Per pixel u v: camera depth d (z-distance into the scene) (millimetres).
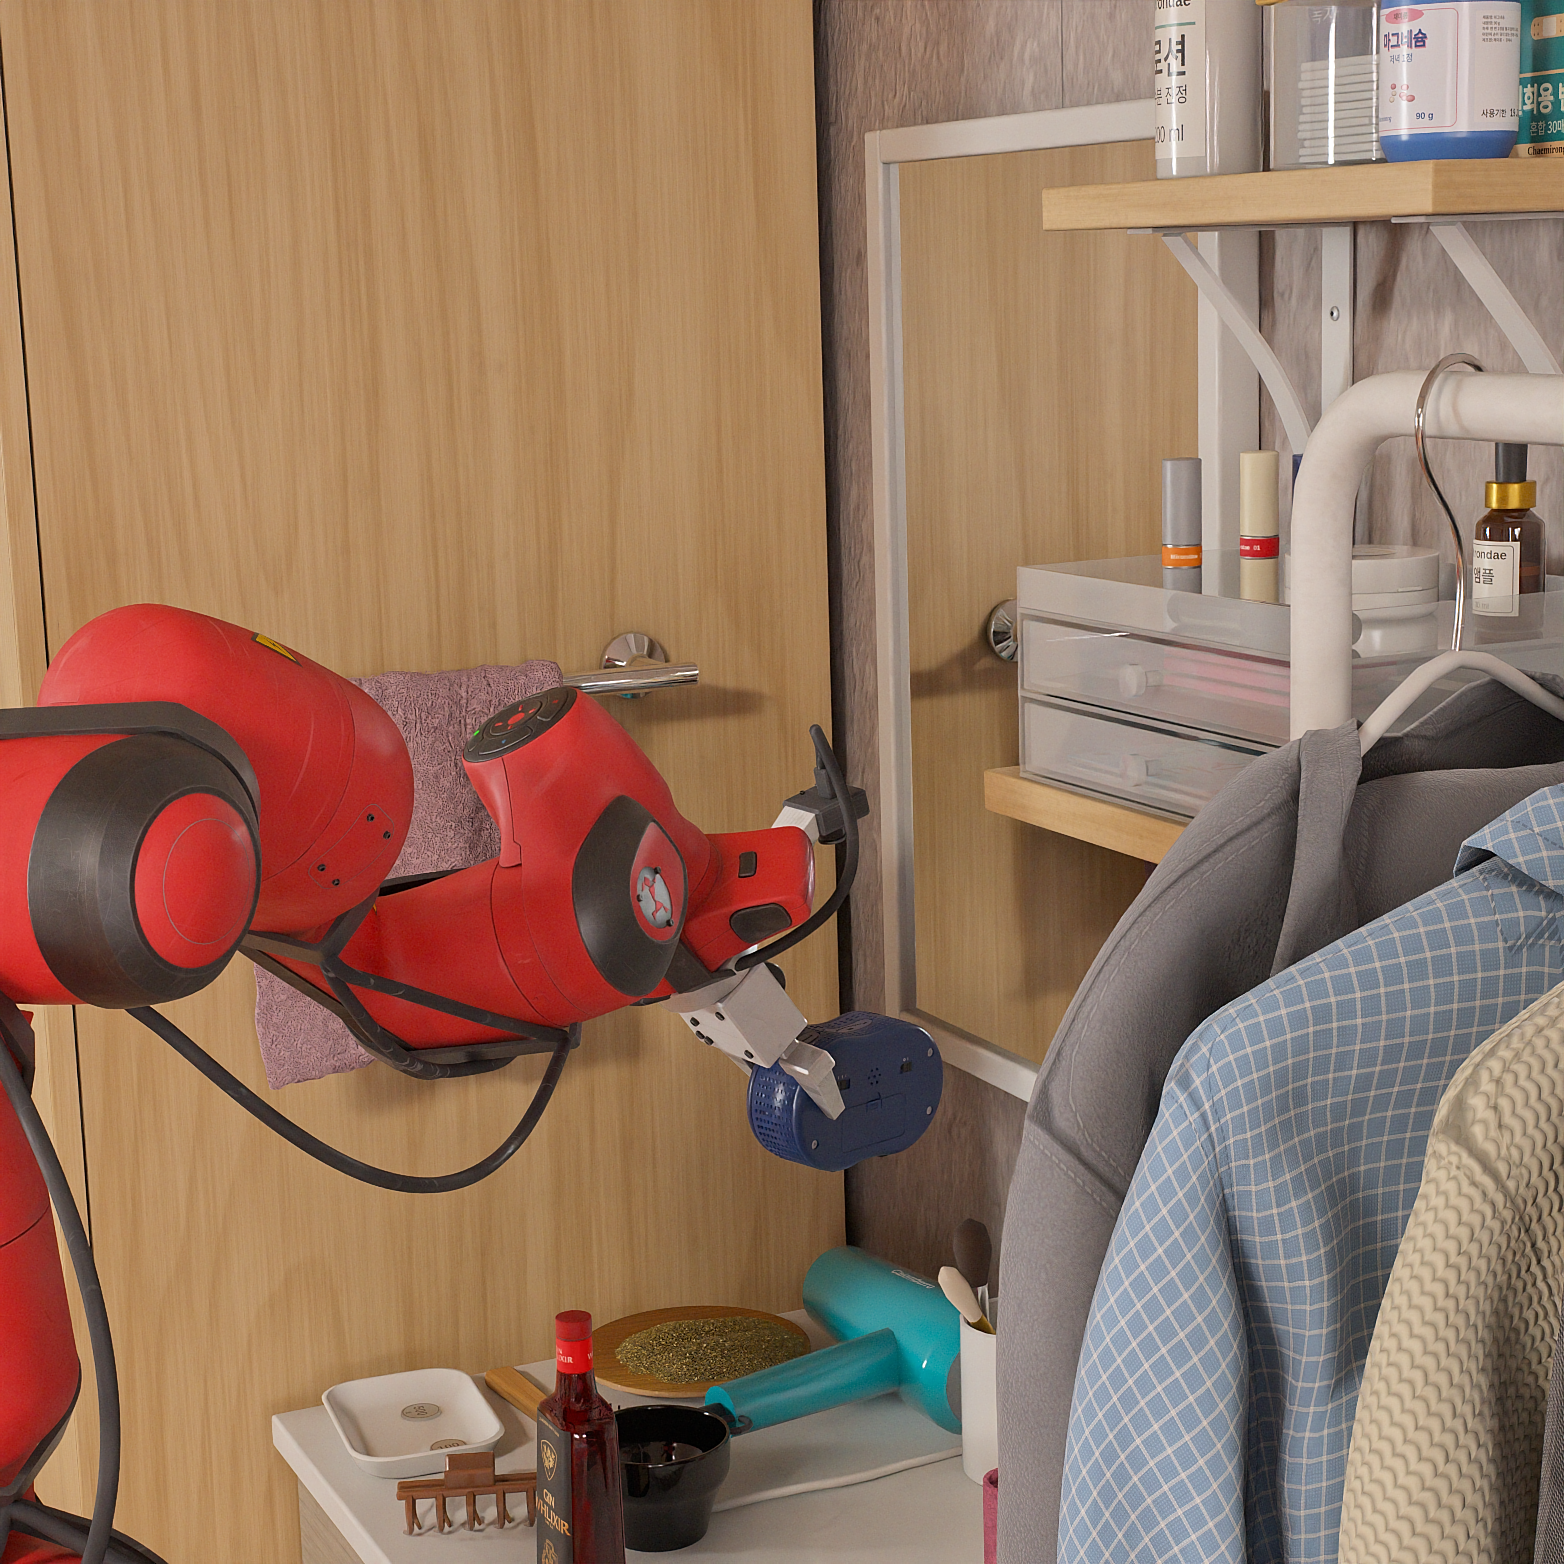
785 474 2035
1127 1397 883
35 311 1799
